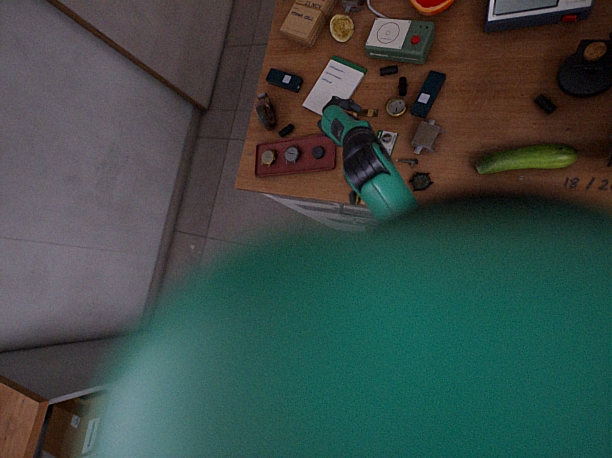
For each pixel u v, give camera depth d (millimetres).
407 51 793
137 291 2010
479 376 54
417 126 807
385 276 62
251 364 68
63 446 1432
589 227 57
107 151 1723
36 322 1558
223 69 2221
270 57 996
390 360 59
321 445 61
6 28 1322
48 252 1555
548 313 52
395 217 144
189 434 71
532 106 723
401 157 810
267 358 67
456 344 55
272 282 70
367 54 860
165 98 1977
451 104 786
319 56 935
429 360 57
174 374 75
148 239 2023
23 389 1181
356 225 74
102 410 82
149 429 75
